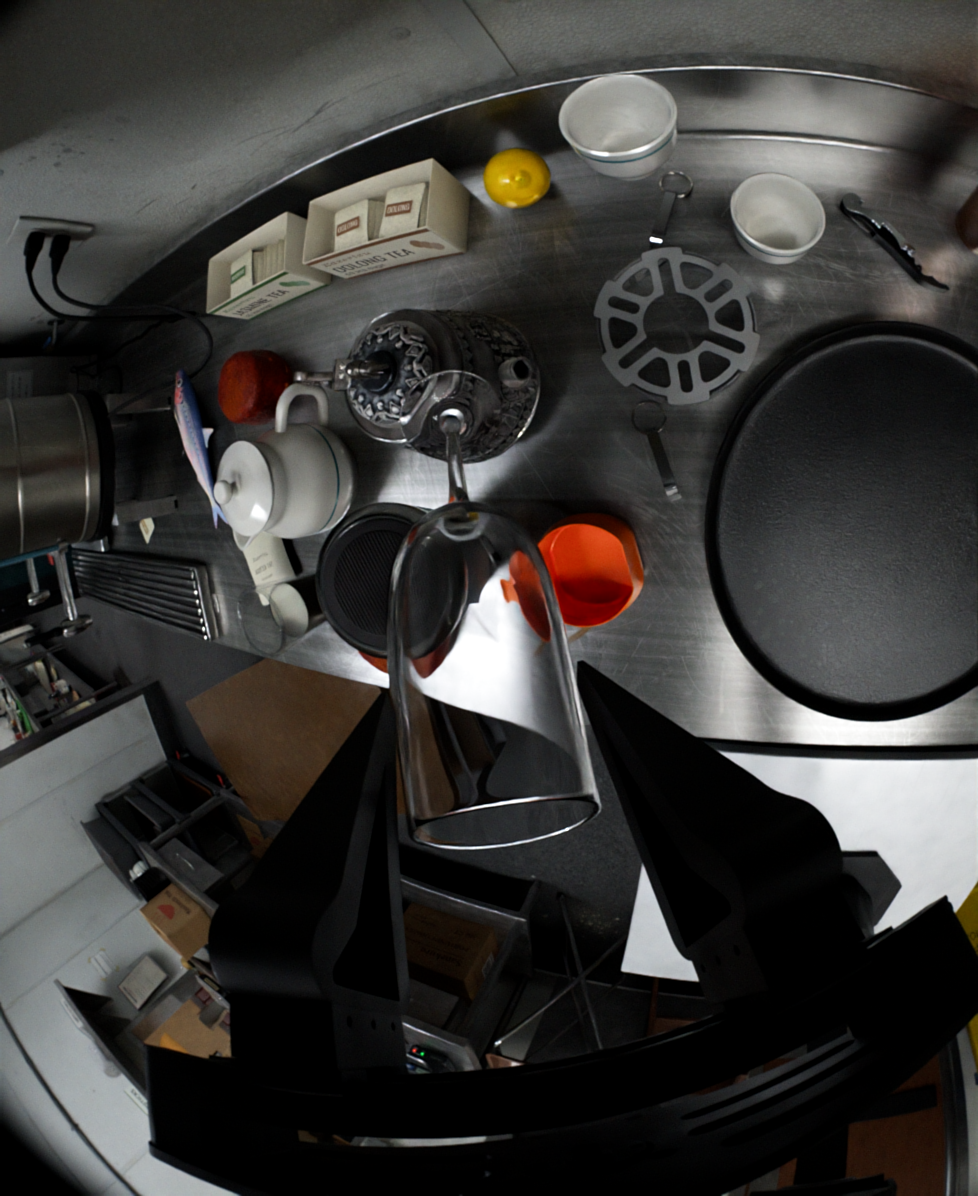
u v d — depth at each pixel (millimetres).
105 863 1769
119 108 155
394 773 110
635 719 101
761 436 364
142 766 2318
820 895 59
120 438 669
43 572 787
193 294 531
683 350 371
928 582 341
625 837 1593
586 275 378
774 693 414
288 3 130
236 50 158
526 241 385
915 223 270
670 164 326
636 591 391
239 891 58
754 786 80
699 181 324
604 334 348
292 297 464
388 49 210
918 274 275
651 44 217
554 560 448
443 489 470
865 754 399
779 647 399
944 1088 634
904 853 394
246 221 399
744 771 83
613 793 1558
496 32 207
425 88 270
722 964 64
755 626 401
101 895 1585
